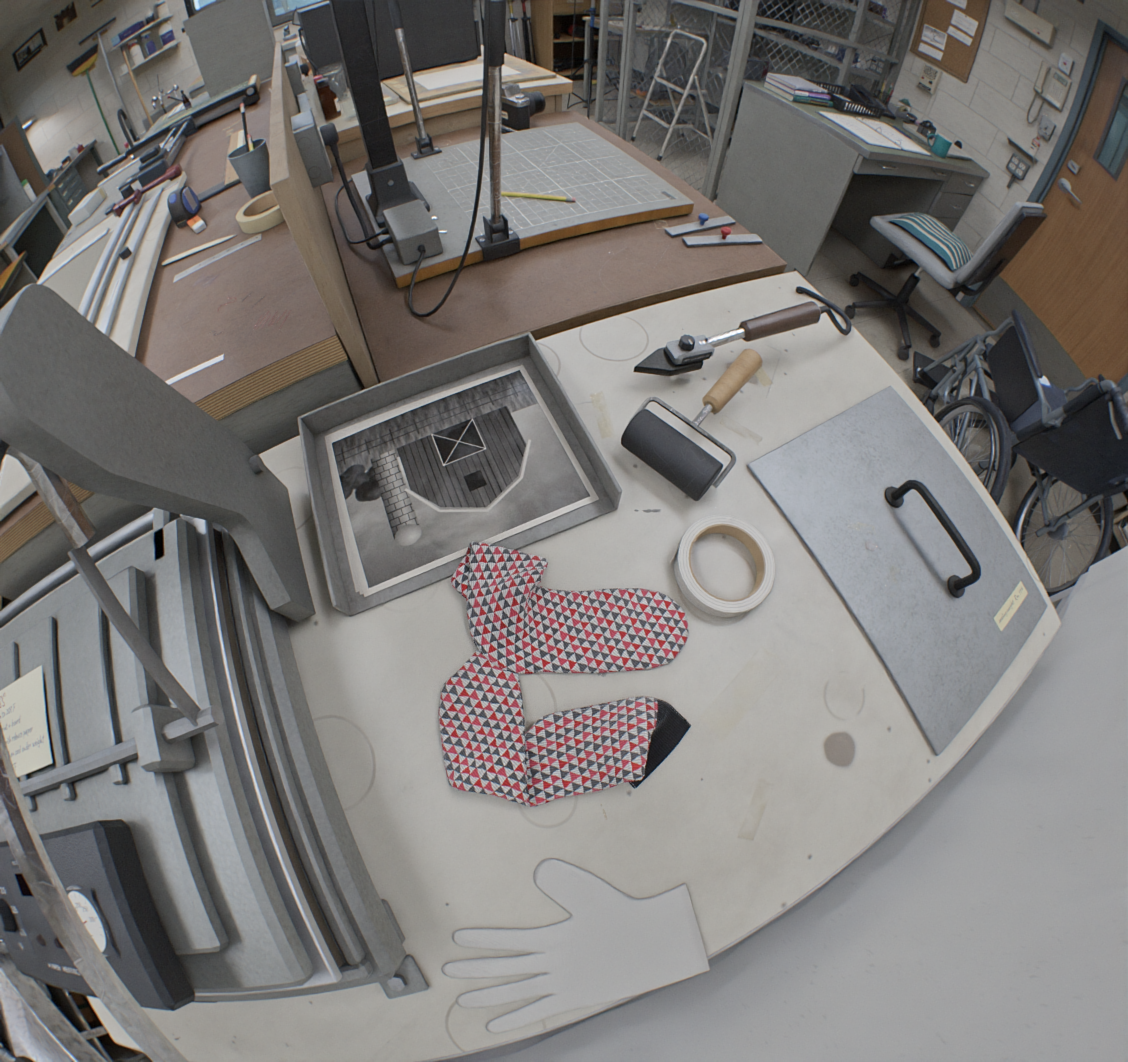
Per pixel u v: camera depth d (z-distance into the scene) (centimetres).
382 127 53.6
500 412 51.5
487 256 62.5
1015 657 38.9
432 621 42.4
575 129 82.4
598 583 43.9
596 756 36.5
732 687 39.6
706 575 44.1
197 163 76.8
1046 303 141.5
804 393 53.7
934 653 39.4
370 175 59.4
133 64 145.2
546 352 56.0
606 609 41.8
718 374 54.6
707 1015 27.2
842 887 35.5
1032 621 39.9
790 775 36.1
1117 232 77.9
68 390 15.7
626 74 188.5
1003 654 38.7
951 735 35.7
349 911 26.9
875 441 50.1
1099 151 59.3
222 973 18.6
